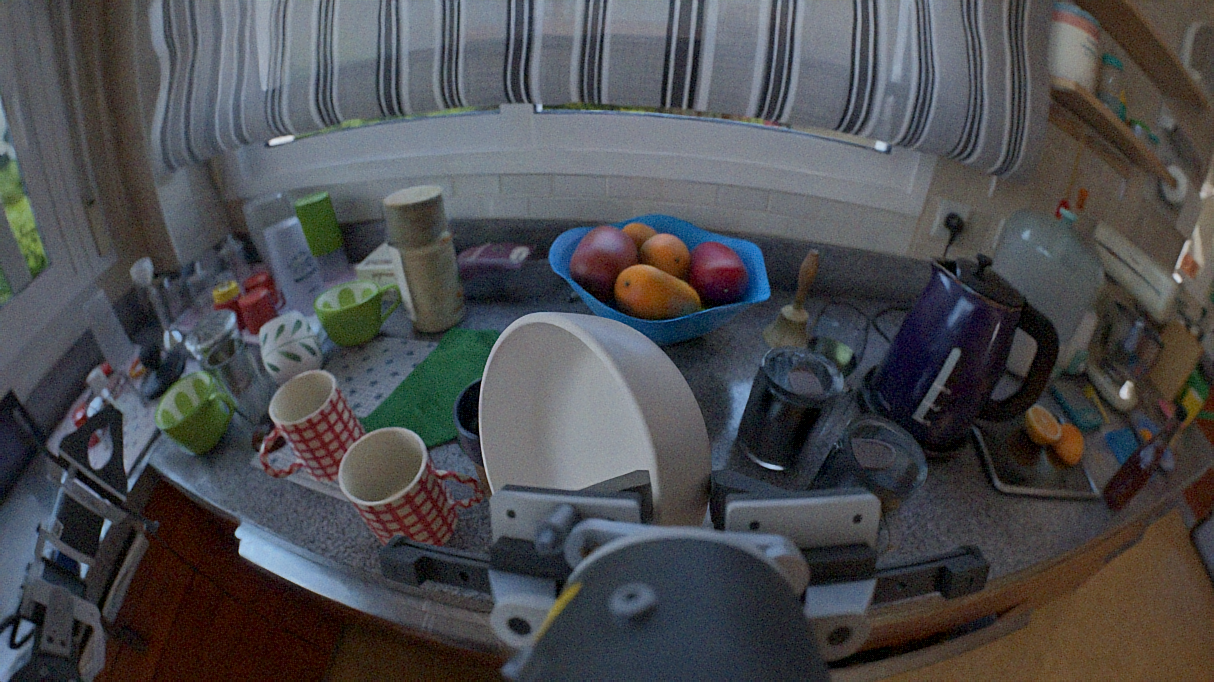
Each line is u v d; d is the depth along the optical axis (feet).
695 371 1.844
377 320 1.867
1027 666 2.038
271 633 1.733
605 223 2.404
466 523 1.187
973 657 2.418
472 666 2.757
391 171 2.266
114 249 1.540
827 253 2.363
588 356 0.787
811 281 1.818
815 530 0.307
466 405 1.136
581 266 1.681
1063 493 1.105
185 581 1.151
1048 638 2.180
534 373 0.850
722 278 1.750
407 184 2.333
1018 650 2.254
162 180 1.647
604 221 2.444
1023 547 0.994
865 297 2.517
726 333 2.096
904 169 2.048
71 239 1.035
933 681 2.360
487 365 0.769
